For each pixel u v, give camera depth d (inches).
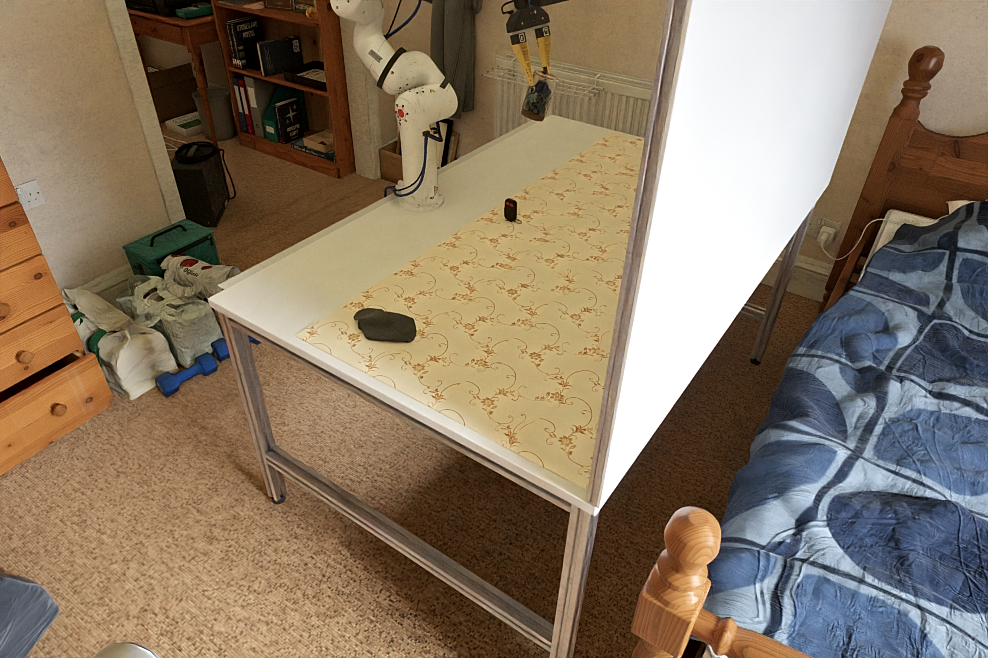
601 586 68.41
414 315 57.84
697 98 28.90
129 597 66.39
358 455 81.74
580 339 55.64
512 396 49.98
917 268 77.10
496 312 58.44
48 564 69.10
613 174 81.83
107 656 30.67
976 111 86.95
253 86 145.65
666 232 32.30
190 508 75.02
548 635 55.25
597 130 93.72
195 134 161.59
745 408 89.73
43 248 91.65
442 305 59.12
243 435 83.97
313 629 64.17
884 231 87.34
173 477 78.46
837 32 50.19
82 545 70.97
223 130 157.49
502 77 117.81
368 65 68.68
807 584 44.60
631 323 33.42
